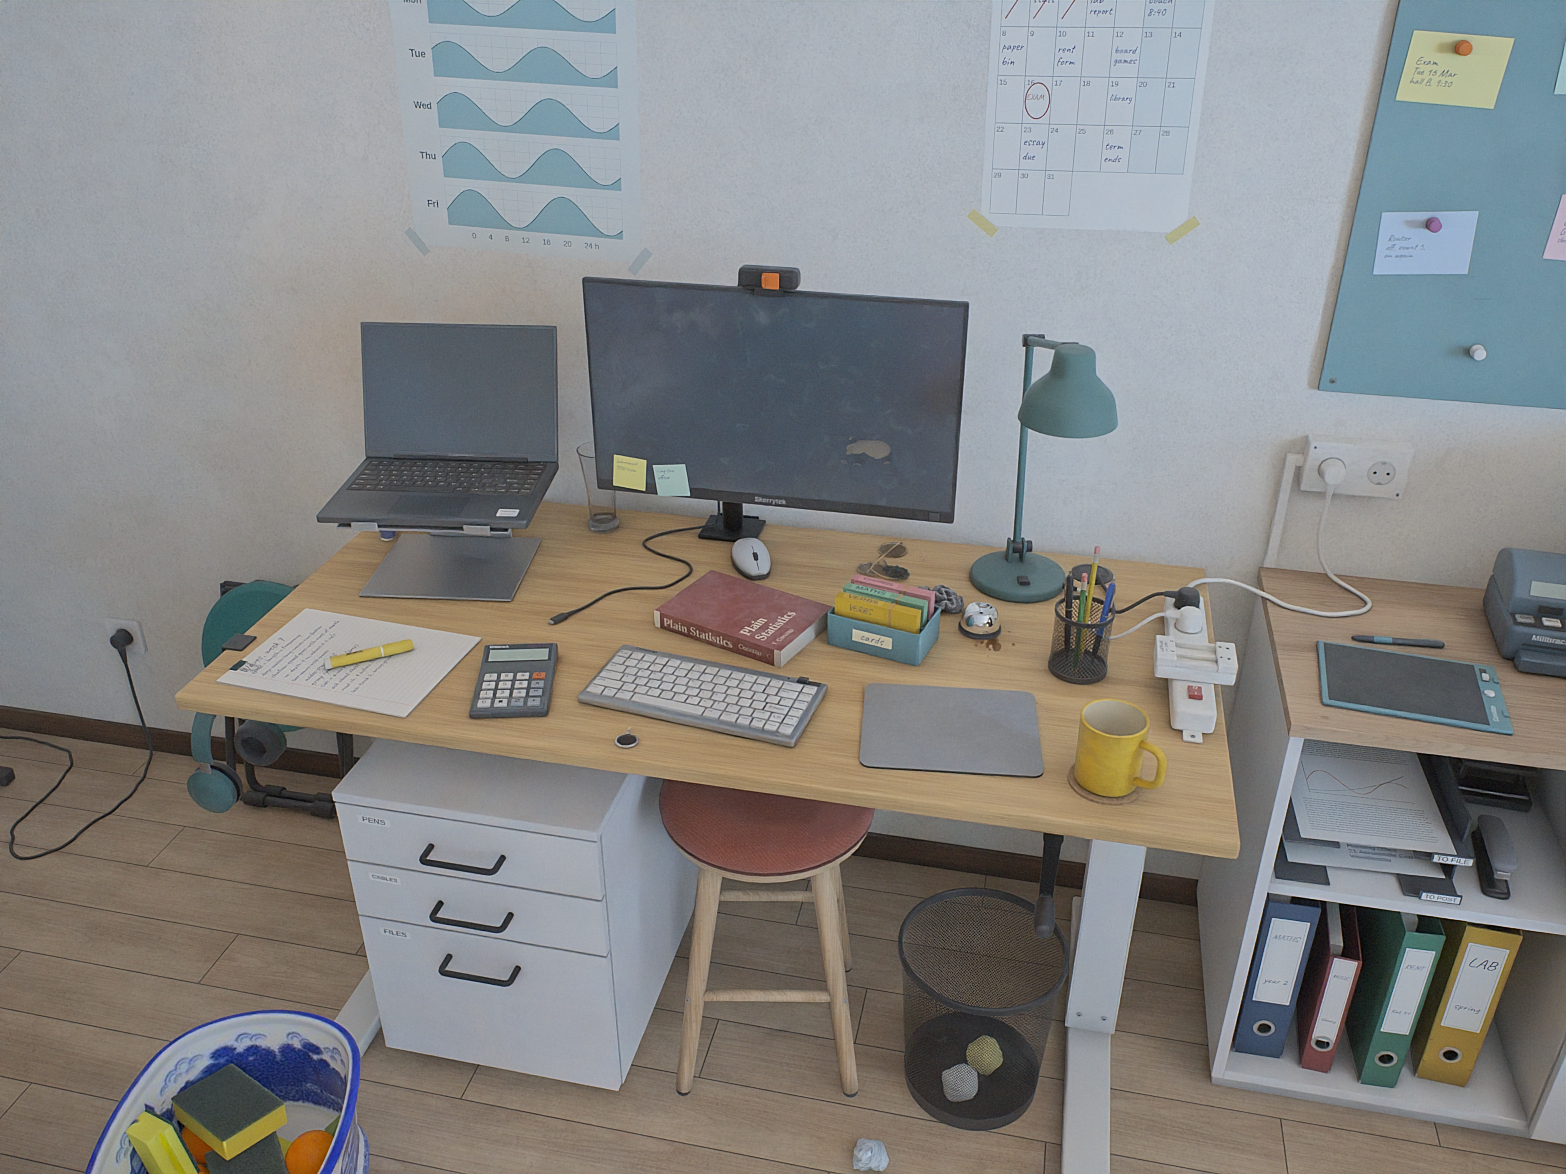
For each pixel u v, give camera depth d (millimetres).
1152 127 1847
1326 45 1752
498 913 1892
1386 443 1971
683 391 1854
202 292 2320
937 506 1852
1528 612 1848
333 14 2030
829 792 1601
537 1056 2026
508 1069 2057
